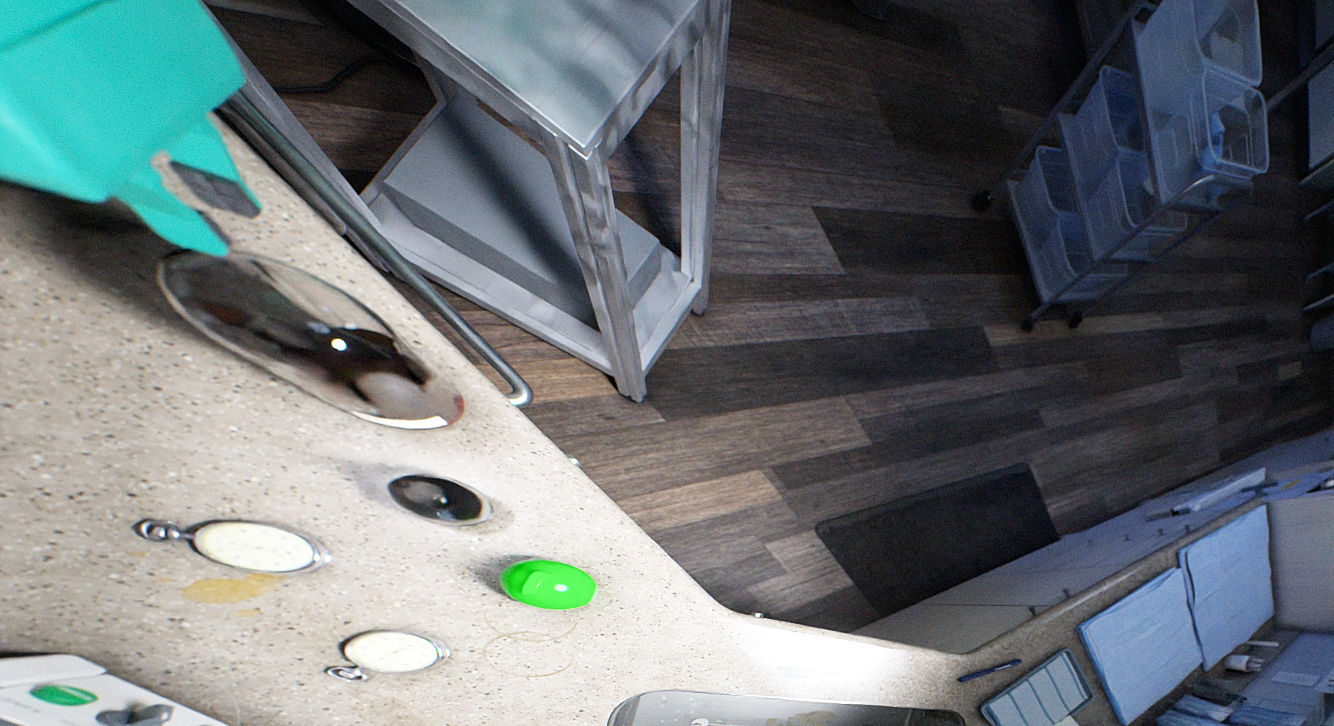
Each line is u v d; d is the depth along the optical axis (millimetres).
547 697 425
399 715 371
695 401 1094
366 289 317
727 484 1173
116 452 276
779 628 542
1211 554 1137
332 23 709
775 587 1302
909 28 1194
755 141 1054
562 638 422
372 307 320
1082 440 1932
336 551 334
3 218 244
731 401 1138
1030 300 1614
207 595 306
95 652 286
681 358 1060
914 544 1534
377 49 734
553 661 422
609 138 471
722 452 1150
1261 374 2743
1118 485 2147
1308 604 1420
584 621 429
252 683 324
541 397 936
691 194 746
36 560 269
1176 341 2172
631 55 449
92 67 167
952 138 1324
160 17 189
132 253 266
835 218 1187
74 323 261
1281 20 2115
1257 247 2413
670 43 469
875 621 1523
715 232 1046
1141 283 1938
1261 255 2454
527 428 380
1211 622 1226
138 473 282
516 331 895
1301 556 1324
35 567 269
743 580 1247
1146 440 2201
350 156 744
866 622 1503
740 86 1016
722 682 516
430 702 380
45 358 258
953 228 1385
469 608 382
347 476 329
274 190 289
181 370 283
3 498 259
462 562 373
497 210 709
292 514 319
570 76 429
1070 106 1464
